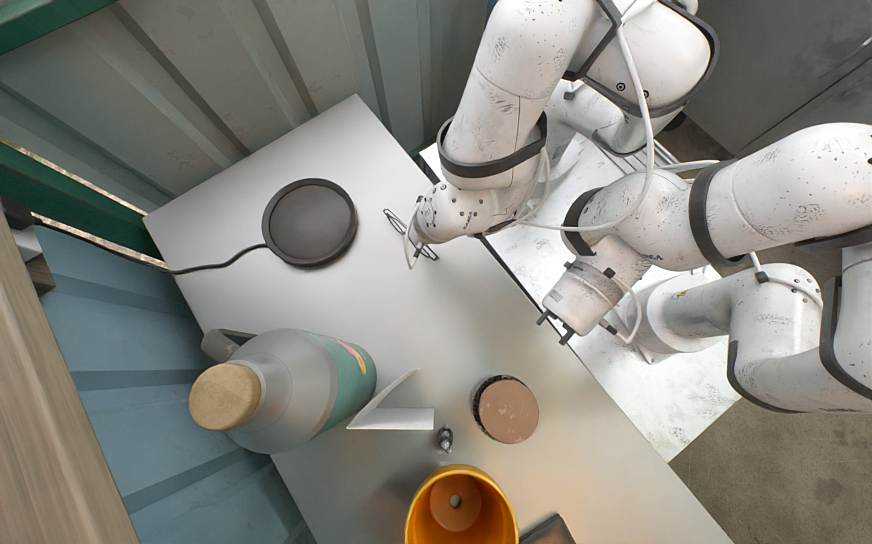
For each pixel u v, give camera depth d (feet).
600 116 1.593
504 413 1.562
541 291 2.246
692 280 2.012
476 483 1.780
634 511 1.776
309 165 2.376
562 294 1.498
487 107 1.031
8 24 1.410
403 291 2.116
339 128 2.463
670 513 1.773
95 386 1.696
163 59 1.946
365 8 2.443
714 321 1.602
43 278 1.617
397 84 3.205
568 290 1.493
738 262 1.087
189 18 1.848
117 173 2.334
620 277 1.421
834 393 0.907
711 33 0.965
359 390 1.533
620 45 0.954
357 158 2.391
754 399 1.276
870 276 0.806
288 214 2.212
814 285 1.311
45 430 0.520
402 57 2.984
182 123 2.299
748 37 3.717
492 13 0.922
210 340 1.252
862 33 3.063
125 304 2.271
